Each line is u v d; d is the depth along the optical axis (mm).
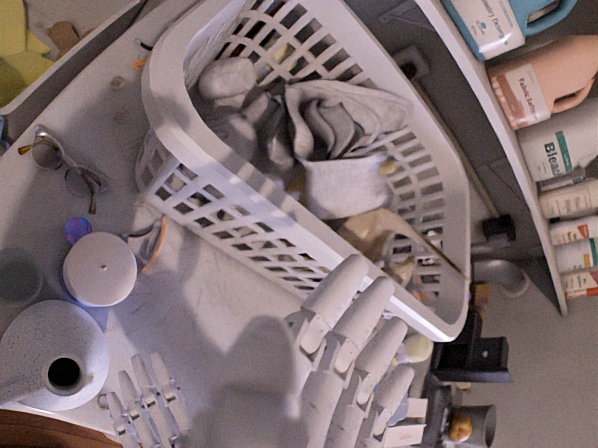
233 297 510
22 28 651
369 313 128
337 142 429
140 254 410
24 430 859
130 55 456
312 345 109
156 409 229
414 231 531
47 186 345
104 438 1018
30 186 329
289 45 552
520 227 1167
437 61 743
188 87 469
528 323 1174
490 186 1045
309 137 418
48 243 335
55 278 334
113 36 645
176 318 438
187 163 236
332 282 118
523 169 597
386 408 129
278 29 479
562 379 951
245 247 542
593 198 627
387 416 131
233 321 500
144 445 213
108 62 427
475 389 1187
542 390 982
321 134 461
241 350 53
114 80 429
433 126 577
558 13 410
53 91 530
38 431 881
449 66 743
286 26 774
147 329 405
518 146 627
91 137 398
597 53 418
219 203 342
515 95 527
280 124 477
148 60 219
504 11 407
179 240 467
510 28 427
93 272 277
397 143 1019
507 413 1029
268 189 260
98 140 405
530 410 973
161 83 210
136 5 602
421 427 685
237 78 479
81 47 498
